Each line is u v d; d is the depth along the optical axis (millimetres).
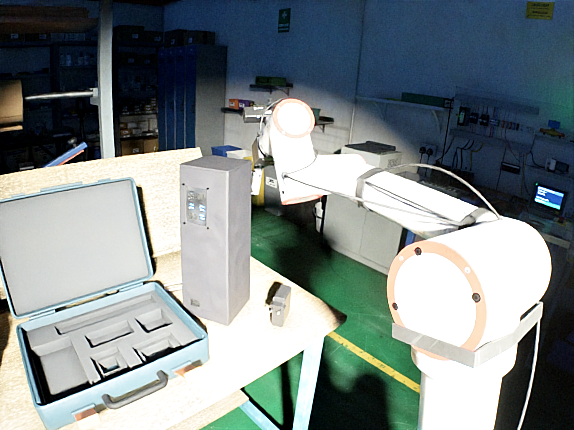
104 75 1032
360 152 2591
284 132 624
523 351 1797
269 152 728
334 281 2522
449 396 307
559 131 1726
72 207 726
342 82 3125
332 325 832
